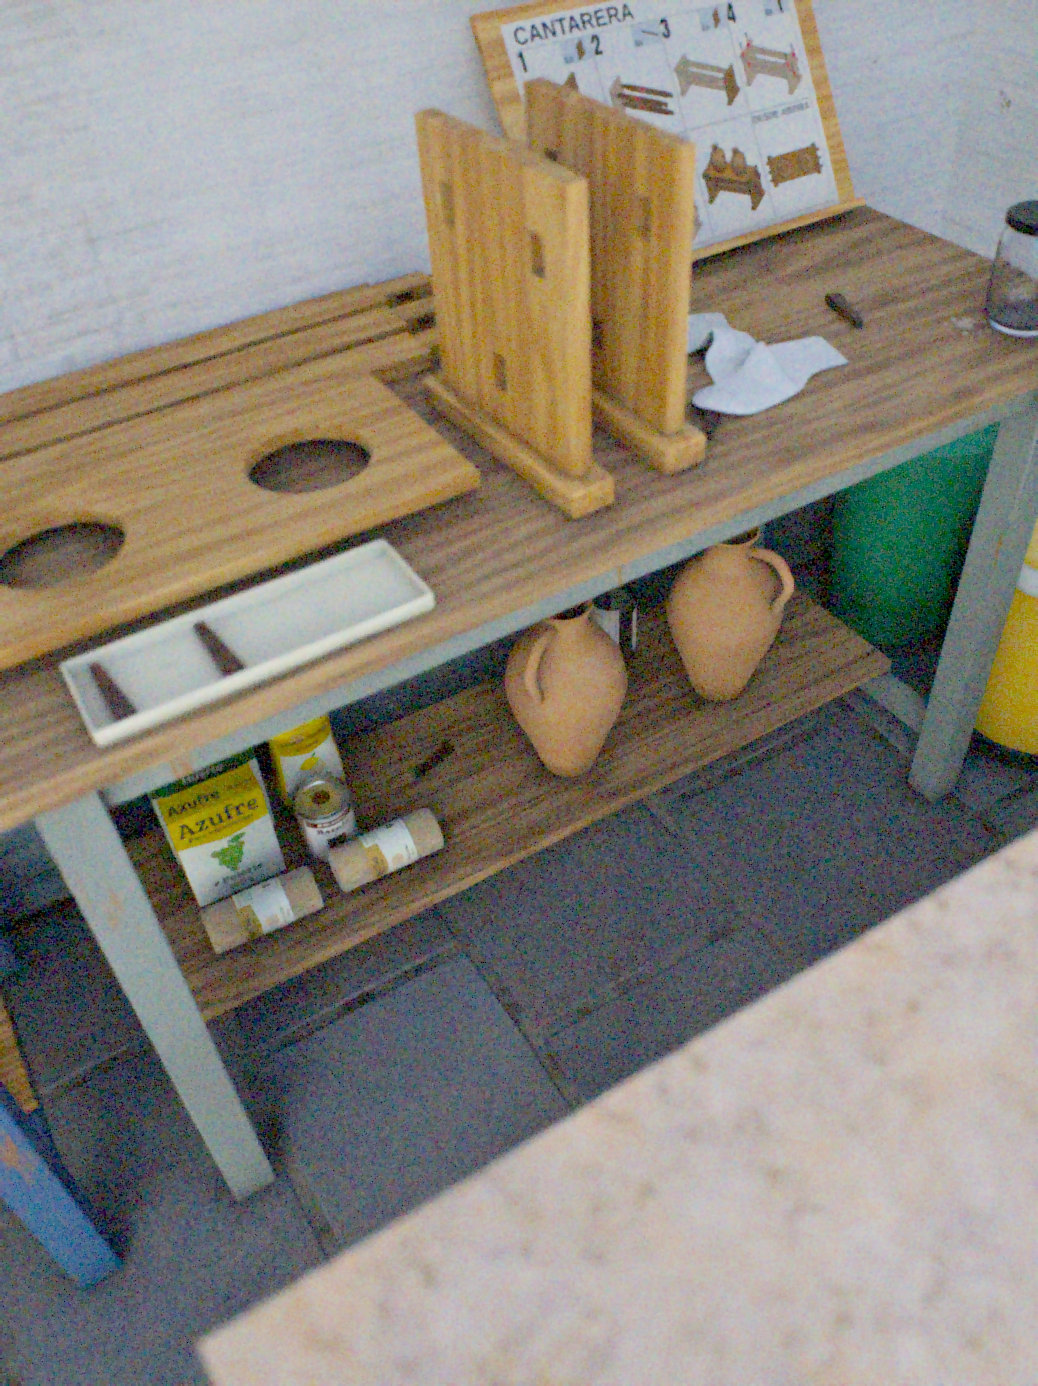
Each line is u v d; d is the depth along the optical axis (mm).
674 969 1699
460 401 1232
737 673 1779
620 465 1182
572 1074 1590
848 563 2107
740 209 1522
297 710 1068
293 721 1074
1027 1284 519
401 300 1472
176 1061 1249
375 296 1447
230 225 1369
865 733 2019
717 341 1310
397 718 2007
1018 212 1270
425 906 1620
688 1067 605
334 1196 1485
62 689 983
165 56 1228
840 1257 532
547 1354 510
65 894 1837
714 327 1380
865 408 1236
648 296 1087
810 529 2314
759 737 2025
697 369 1316
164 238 1336
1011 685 1855
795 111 1537
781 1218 546
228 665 973
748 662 1755
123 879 1054
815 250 1527
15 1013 1705
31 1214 1272
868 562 2064
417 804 1738
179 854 1542
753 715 1833
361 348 1349
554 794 1738
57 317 1323
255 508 1101
